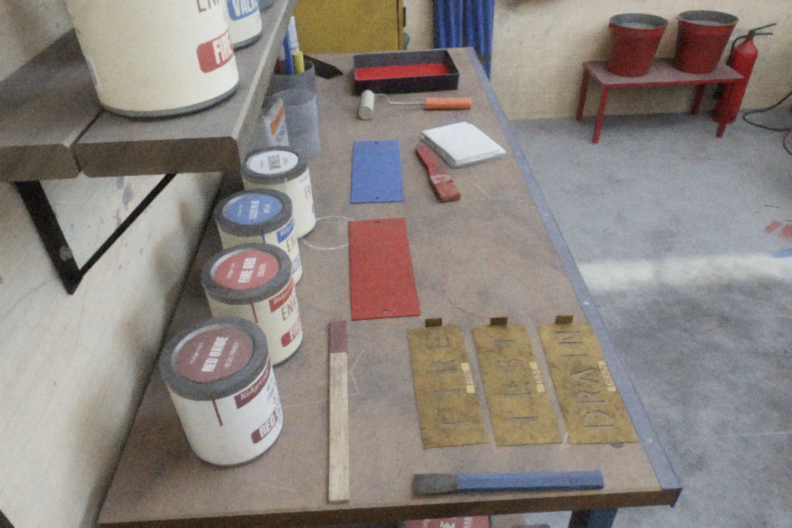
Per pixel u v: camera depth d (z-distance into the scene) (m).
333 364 0.777
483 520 1.061
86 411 0.660
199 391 0.585
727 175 2.780
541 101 3.288
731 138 3.083
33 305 0.571
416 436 0.691
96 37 0.411
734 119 3.211
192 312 0.876
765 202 2.585
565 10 2.999
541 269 0.933
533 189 1.128
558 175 2.827
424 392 0.741
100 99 0.455
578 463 0.656
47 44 0.619
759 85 3.290
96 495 0.672
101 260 0.713
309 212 1.010
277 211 0.852
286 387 0.756
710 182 2.734
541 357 0.784
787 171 2.793
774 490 1.508
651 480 0.637
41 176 0.432
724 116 3.022
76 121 0.448
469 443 0.679
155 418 0.722
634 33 2.785
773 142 3.033
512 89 3.239
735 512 1.465
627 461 0.656
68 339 0.630
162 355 0.626
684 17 2.970
